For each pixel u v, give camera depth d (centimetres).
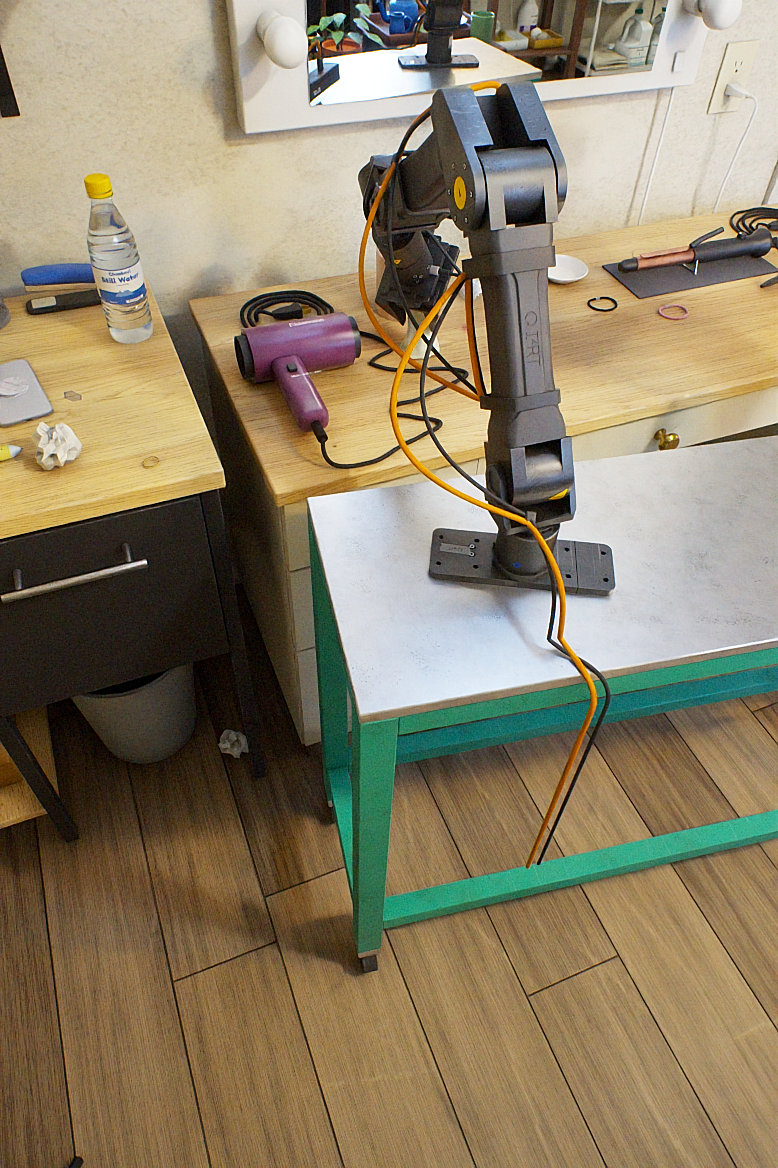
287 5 108.0
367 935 122.4
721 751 165.0
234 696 169.9
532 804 155.8
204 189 125.1
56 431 94.0
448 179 72.6
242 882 143.9
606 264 142.4
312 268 141.5
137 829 149.9
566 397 116.0
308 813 153.1
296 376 108.4
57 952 135.1
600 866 126.6
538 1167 117.7
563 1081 125.1
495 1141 119.6
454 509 93.8
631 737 166.5
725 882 146.8
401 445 74.5
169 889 142.7
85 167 116.7
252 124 116.9
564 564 87.1
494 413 79.1
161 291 134.2
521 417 75.9
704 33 133.0
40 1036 126.8
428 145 80.2
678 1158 119.0
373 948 127.8
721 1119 122.4
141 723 145.2
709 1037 129.8
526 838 151.2
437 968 135.4
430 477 75.7
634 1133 120.9
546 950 137.9
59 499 92.7
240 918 139.8
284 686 154.4
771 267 143.7
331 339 113.0
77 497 93.0
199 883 143.6
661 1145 120.0
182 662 120.2
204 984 132.6
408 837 150.5
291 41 102.5
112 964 134.2
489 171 68.4
